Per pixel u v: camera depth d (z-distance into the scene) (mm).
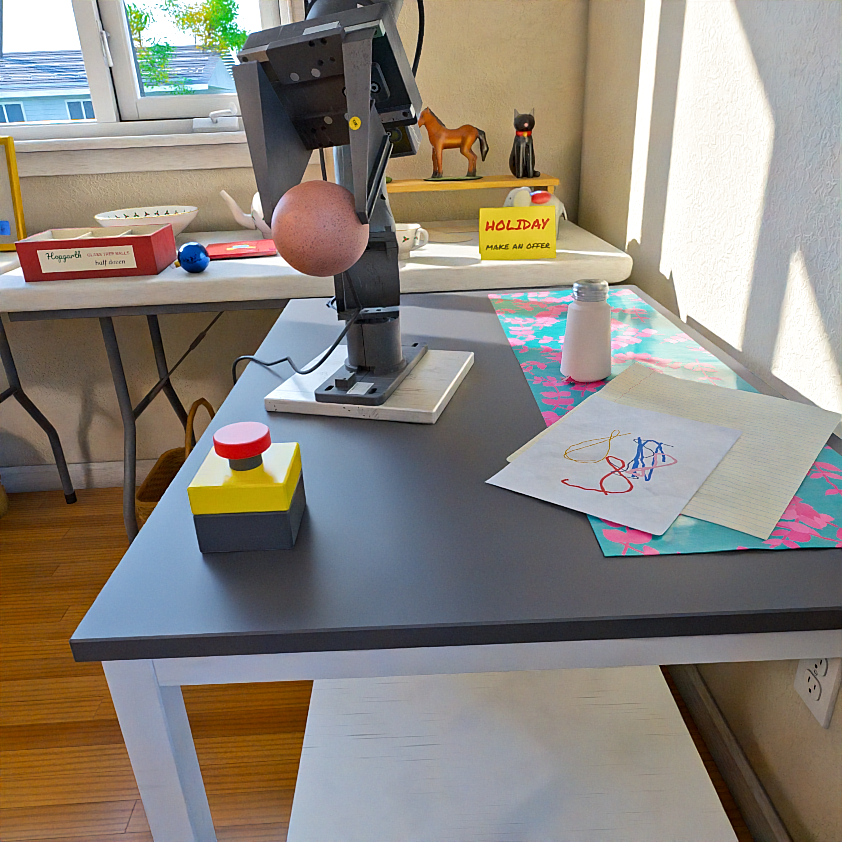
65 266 1259
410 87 443
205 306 1274
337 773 876
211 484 475
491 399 739
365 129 405
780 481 552
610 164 1537
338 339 720
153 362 1939
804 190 818
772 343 907
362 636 417
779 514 507
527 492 552
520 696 980
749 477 558
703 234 1093
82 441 2025
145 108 1783
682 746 893
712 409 685
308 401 714
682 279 1182
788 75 838
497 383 782
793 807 917
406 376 769
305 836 800
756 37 906
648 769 864
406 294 1282
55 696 1317
